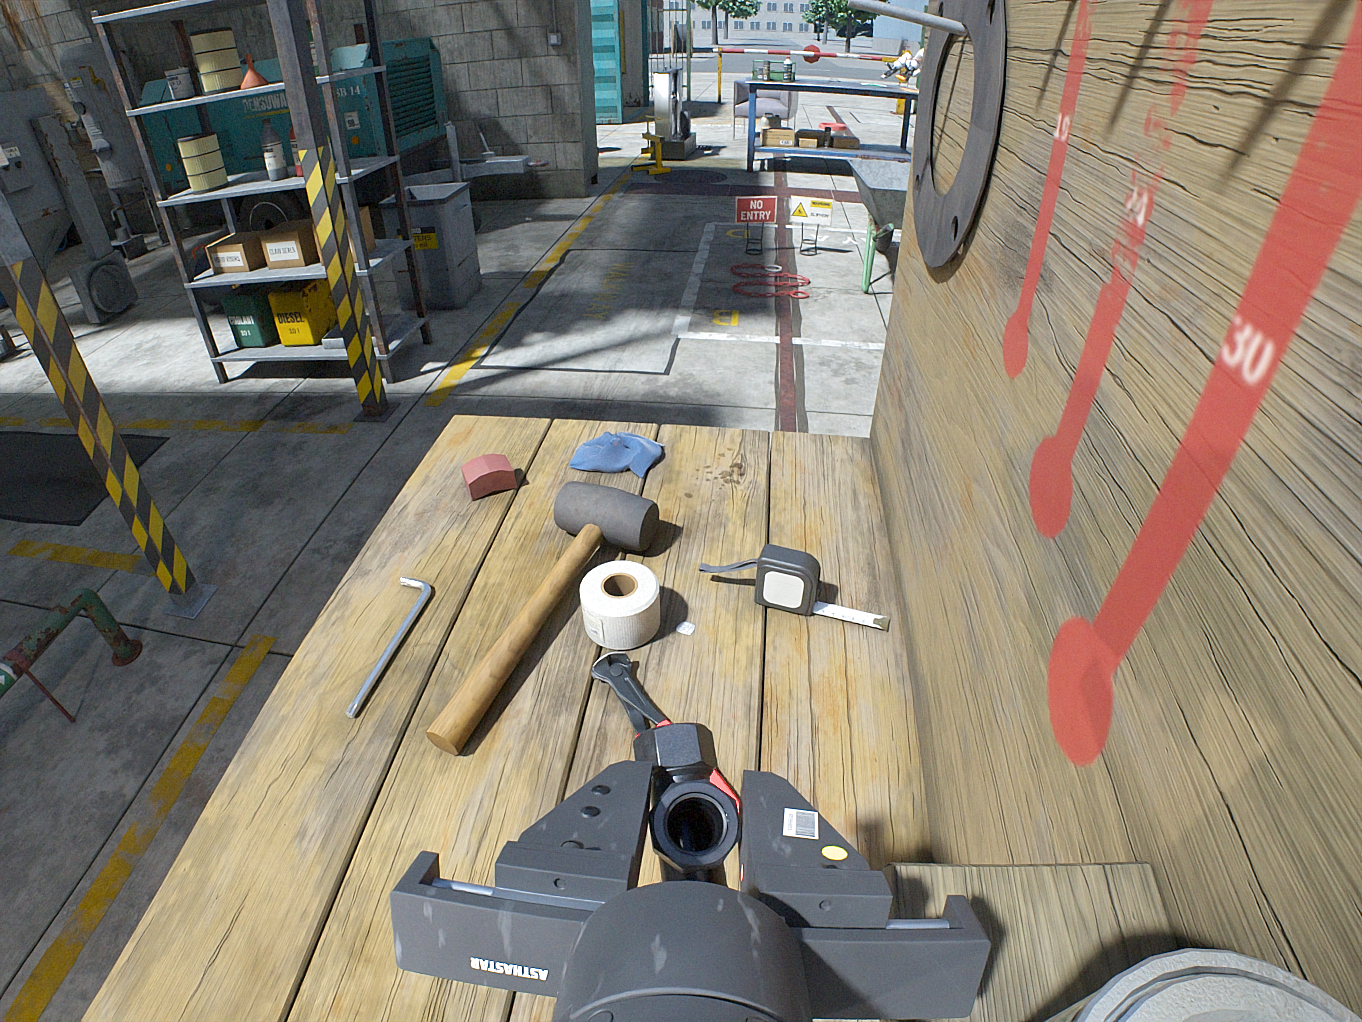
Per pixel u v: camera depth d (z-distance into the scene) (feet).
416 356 10.115
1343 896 0.417
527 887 0.531
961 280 1.655
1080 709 0.914
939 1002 0.486
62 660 5.366
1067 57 0.975
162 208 7.945
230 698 5.150
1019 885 0.668
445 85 16.098
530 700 1.916
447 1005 1.261
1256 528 0.573
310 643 2.068
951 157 1.724
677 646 2.073
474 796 1.674
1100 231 0.911
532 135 16.815
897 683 1.946
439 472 2.800
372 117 12.681
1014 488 1.264
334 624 2.134
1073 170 0.990
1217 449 0.641
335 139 7.269
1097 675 0.877
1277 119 0.528
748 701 1.911
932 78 1.819
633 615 1.970
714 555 2.390
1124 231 0.839
